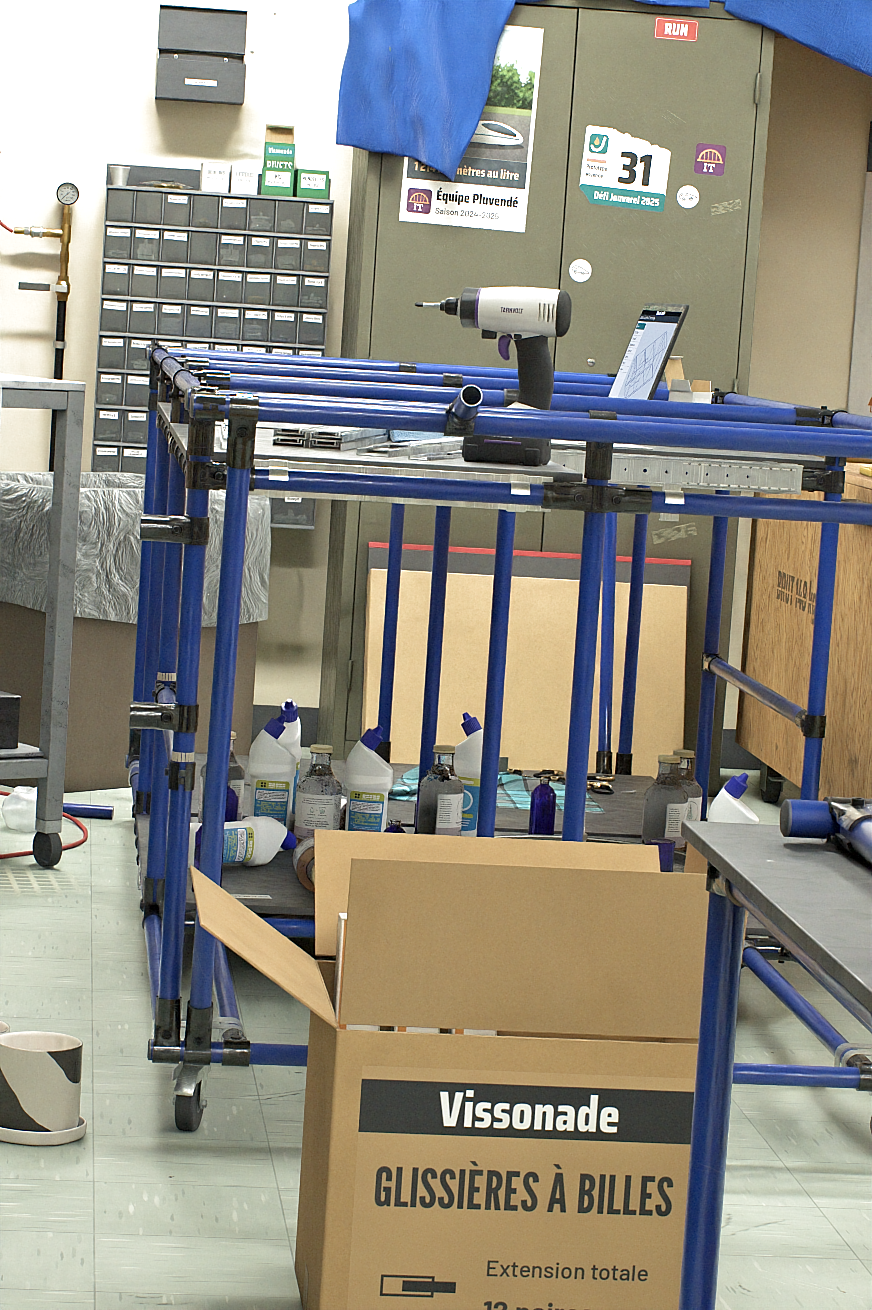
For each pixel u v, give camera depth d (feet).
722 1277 12.808
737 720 26.012
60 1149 14.060
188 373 16.329
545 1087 11.348
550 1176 11.385
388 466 14.120
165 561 16.835
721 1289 12.648
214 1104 15.011
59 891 19.998
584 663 14.155
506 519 16.965
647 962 11.302
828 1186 14.274
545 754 24.860
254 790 18.835
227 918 11.724
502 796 21.550
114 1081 15.322
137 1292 12.133
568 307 14.528
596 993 11.309
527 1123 11.356
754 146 25.229
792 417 17.057
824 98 26.956
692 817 19.523
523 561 25.322
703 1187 8.249
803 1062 16.656
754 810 25.209
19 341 26.517
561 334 14.542
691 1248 8.274
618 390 18.993
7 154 26.344
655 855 12.898
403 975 11.230
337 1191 11.316
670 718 25.017
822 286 27.126
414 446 14.957
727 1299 12.524
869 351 27.197
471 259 25.106
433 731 20.032
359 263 25.214
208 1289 12.226
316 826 18.688
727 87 25.150
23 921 18.992
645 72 25.075
